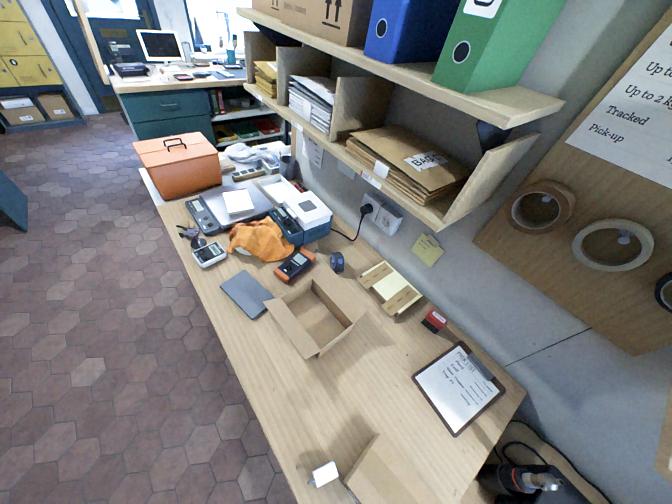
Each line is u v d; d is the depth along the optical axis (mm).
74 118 3069
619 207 429
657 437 523
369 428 612
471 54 355
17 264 1760
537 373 679
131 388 1355
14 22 2354
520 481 540
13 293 1621
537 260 560
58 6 2652
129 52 3132
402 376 703
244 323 751
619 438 580
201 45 3583
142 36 1888
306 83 712
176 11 3190
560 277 537
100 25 2903
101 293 1693
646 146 382
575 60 416
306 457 561
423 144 626
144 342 1518
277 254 916
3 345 1417
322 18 546
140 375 1401
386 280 890
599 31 386
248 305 779
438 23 476
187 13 3334
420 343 776
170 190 1106
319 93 679
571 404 638
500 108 355
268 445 1264
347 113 643
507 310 678
